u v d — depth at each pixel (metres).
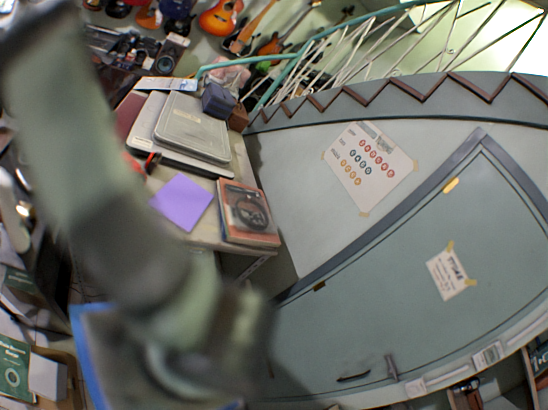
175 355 0.155
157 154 0.720
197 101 1.171
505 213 0.430
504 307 0.365
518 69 0.743
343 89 1.040
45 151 0.085
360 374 0.630
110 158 0.113
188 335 0.146
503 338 0.331
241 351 0.173
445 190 0.613
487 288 0.430
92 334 0.212
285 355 0.981
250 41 1.907
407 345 0.578
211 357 0.157
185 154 0.859
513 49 0.728
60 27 0.064
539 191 0.329
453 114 0.592
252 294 0.226
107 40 1.298
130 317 0.122
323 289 0.927
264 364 0.187
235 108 1.386
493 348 0.336
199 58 2.024
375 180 0.852
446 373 0.431
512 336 0.308
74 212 0.102
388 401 0.535
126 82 1.016
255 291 0.232
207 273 0.186
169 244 0.140
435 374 0.459
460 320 0.469
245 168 1.173
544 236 0.303
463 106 0.558
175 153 0.822
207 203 0.808
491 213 0.470
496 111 0.450
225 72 1.793
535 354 0.317
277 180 1.376
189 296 0.153
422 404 0.716
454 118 0.605
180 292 0.142
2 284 0.260
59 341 0.649
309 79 2.447
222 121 1.184
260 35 1.874
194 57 1.995
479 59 1.041
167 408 0.207
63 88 0.084
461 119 0.582
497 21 0.767
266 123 1.620
